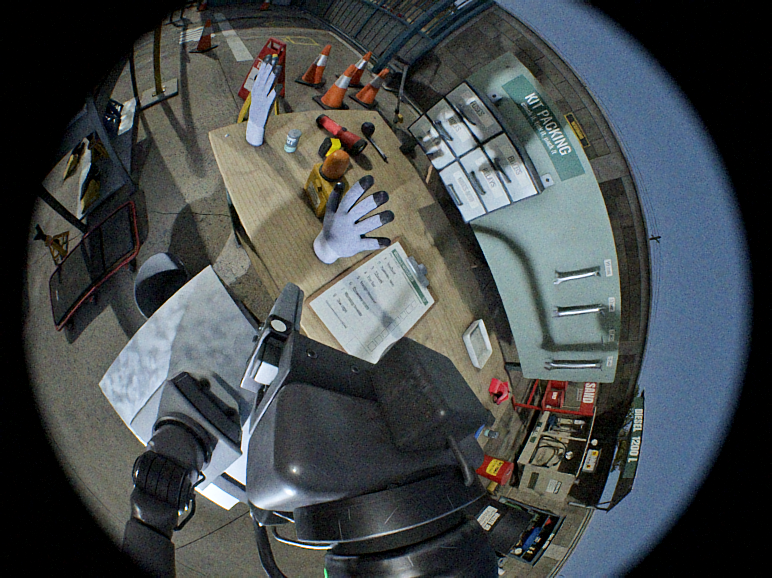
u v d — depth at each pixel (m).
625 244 1.335
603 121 0.755
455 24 0.752
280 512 0.064
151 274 0.547
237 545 0.495
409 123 1.943
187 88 0.513
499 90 0.283
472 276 0.751
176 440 0.161
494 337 0.810
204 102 0.678
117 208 0.403
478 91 0.266
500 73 0.242
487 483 2.203
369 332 0.481
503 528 0.981
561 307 0.512
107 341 0.407
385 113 1.739
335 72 1.407
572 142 0.254
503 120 0.305
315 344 0.070
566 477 1.659
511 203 0.373
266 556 0.111
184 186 0.738
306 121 0.428
